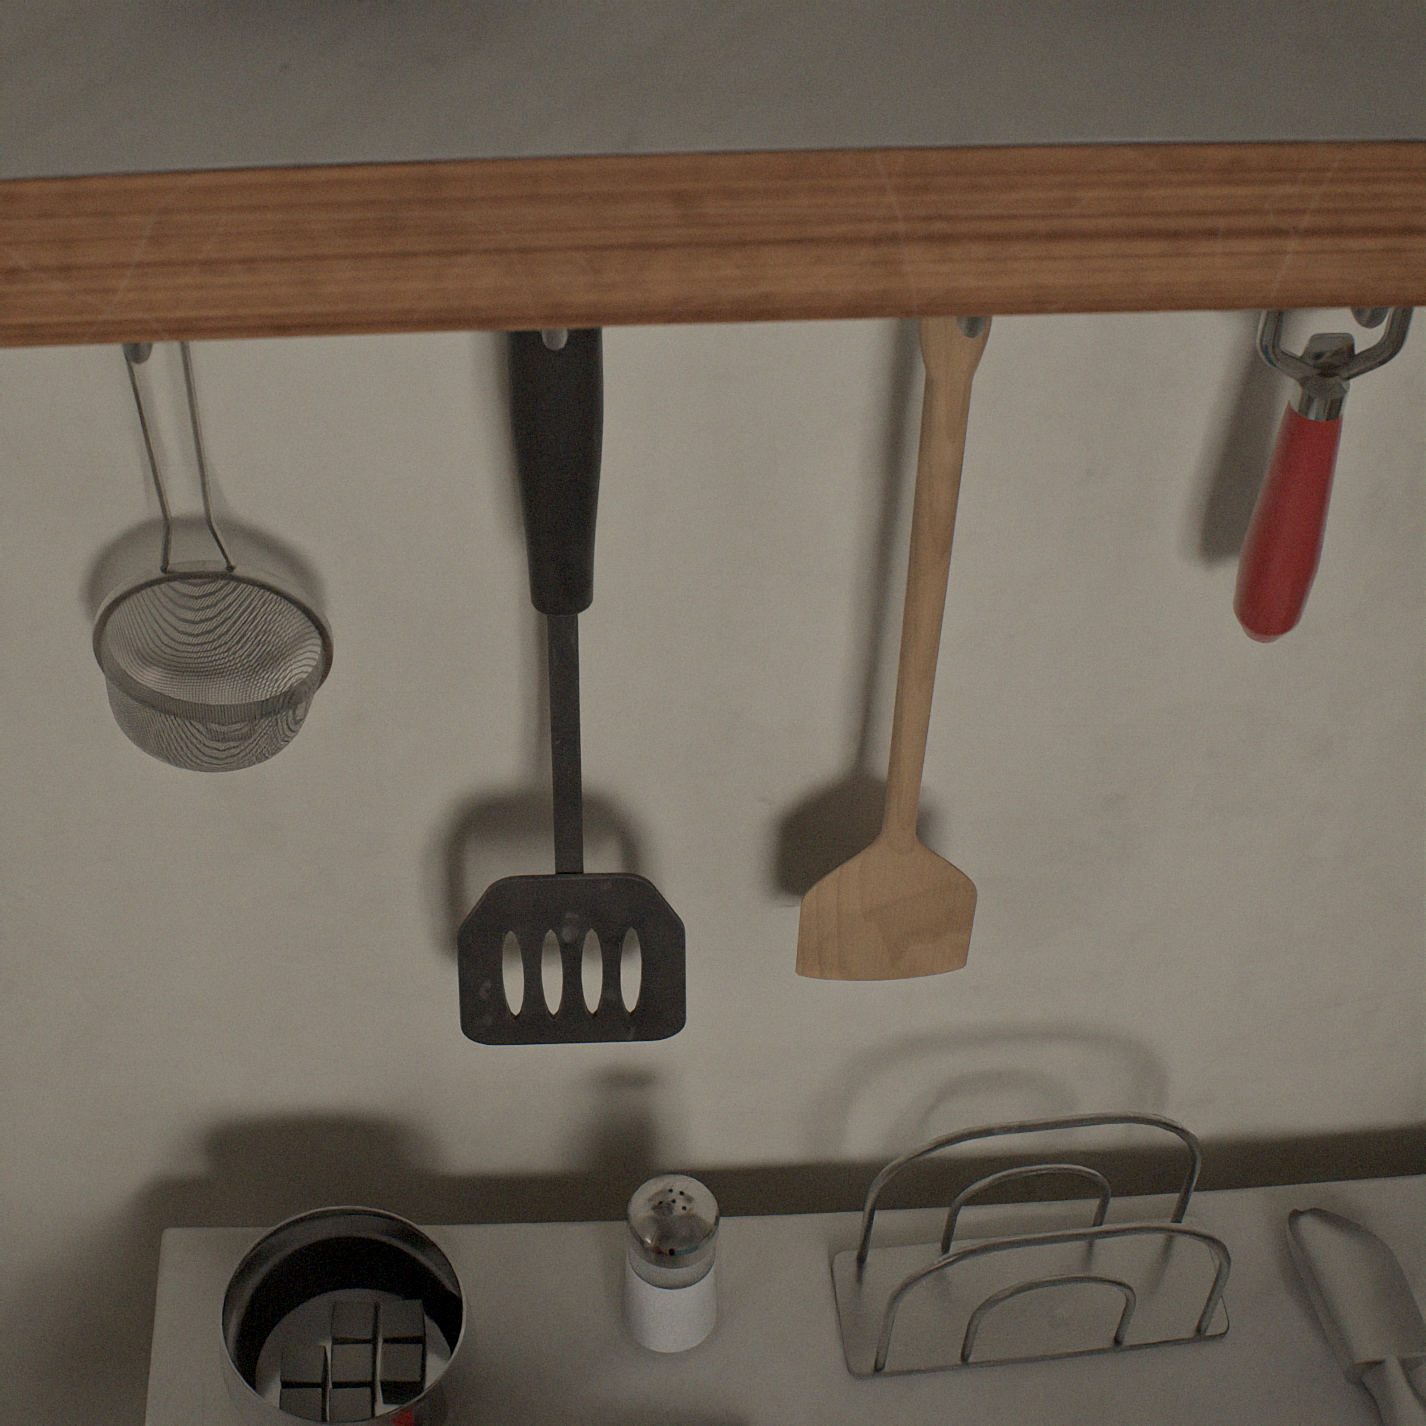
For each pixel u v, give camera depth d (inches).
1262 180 15.33
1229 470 27.86
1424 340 26.50
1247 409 27.22
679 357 26.72
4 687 30.38
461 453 27.68
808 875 32.97
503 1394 34.81
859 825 32.24
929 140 15.29
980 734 31.00
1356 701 30.64
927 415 25.30
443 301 16.04
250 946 34.07
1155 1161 38.31
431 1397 32.78
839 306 16.07
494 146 15.42
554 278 15.91
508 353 24.82
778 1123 37.28
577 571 26.77
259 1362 35.13
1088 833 32.42
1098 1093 36.86
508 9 16.62
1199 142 15.19
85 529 28.50
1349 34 16.09
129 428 27.42
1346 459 27.74
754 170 15.32
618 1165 38.10
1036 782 31.67
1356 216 15.52
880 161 15.27
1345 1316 34.73
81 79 16.22
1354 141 15.16
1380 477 27.94
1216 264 15.81
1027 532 28.54
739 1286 35.96
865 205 15.50
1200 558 28.85
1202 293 15.97
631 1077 36.35
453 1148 37.73
